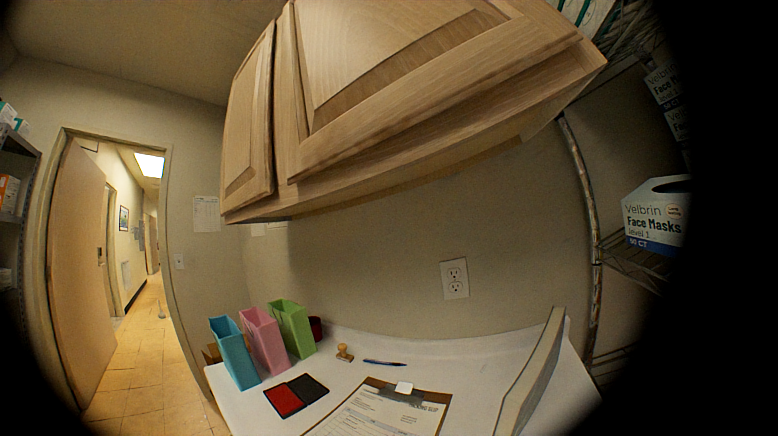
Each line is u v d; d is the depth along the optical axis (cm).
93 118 43.7
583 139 10.7
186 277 72.5
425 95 11.9
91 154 65.2
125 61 56.3
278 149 29.7
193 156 110.1
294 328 36.7
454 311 25.3
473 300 23.3
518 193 22.8
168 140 96.0
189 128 113.1
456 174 33.9
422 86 12.1
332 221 56.9
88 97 38.7
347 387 18.6
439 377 14.0
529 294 14.0
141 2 32.9
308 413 10.5
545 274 12.9
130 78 70.4
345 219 53.4
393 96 13.9
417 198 39.6
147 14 41.8
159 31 56.6
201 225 97.3
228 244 107.1
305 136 22.5
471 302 23.4
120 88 63.9
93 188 61.3
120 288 82.2
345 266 50.0
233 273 99.3
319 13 26.0
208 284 81.5
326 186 20.5
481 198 28.9
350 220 52.1
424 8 12.2
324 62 21.6
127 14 32.1
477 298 22.8
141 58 63.8
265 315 39.8
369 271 44.2
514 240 21.2
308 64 24.3
